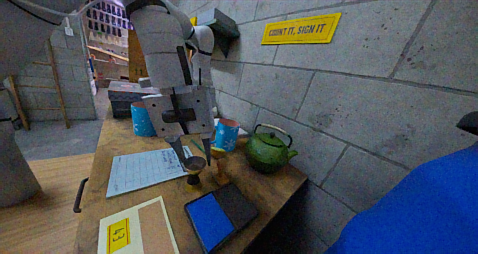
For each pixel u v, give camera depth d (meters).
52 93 1.499
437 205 0.107
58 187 0.364
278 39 0.525
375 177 0.348
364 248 0.156
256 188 0.364
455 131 0.243
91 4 0.229
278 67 0.543
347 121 0.386
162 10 0.295
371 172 0.354
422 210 0.117
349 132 0.385
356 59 0.354
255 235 0.246
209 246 0.201
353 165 0.385
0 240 0.230
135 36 0.631
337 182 0.421
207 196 0.287
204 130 0.254
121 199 0.243
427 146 0.274
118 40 3.320
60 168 0.421
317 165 0.465
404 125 0.299
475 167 0.104
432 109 0.264
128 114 0.562
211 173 0.363
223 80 0.853
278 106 0.563
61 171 0.412
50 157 1.101
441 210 0.102
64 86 1.549
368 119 0.349
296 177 0.460
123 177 0.283
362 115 0.358
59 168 0.419
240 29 0.688
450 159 0.135
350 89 0.372
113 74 3.554
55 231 0.274
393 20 0.291
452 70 0.237
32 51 0.206
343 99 0.388
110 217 0.208
